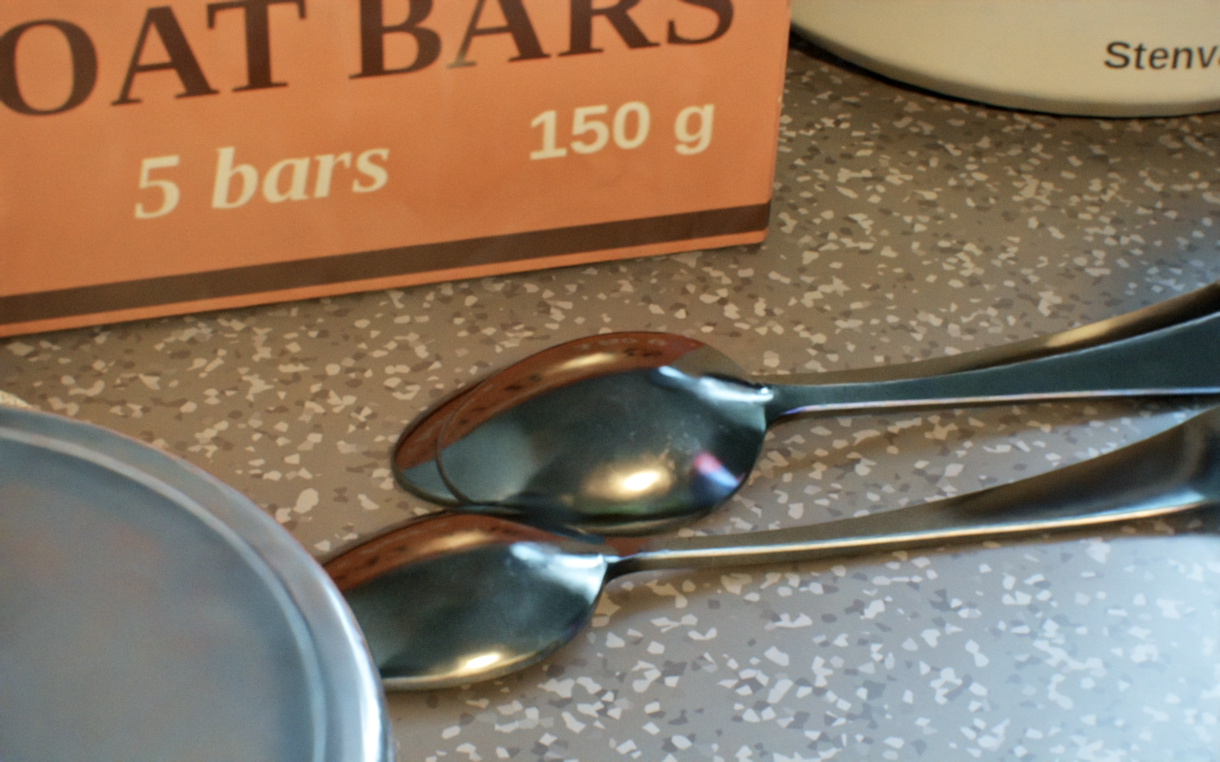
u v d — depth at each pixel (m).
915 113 0.548
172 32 0.444
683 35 0.471
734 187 0.494
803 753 0.392
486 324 0.480
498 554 0.406
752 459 0.438
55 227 0.460
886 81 0.556
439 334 0.477
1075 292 0.495
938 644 0.413
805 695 0.402
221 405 0.458
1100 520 0.435
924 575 0.426
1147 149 0.539
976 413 0.463
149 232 0.466
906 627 0.416
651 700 0.400
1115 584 0.426
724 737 0.394
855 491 0.444
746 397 0.442
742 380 0.444
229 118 0.457
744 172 0.493
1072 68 0.527
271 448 0.448
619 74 0.473
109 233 0.464
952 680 0.406
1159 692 0.405
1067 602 0.422
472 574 0.403
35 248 0.461
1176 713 0.401
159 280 0.472
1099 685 0.406
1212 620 0.419
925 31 0.532
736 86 0.481
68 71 0.443
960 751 0.393
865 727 0.397
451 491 0.434
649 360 0.440
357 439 0.451
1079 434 0.459
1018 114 0.549
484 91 0.467
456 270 0.488
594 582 0.410
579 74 0.471
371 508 0.436
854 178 0.526
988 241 0.508
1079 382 0.462
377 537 0.415
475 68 0.464
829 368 0.472
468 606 0.400
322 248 0.478
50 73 0.442
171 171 0.460
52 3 0.436
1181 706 0.402
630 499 0.430
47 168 0.453
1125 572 0.428
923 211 0.516
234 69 0.451
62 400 0.458
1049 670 0.408
